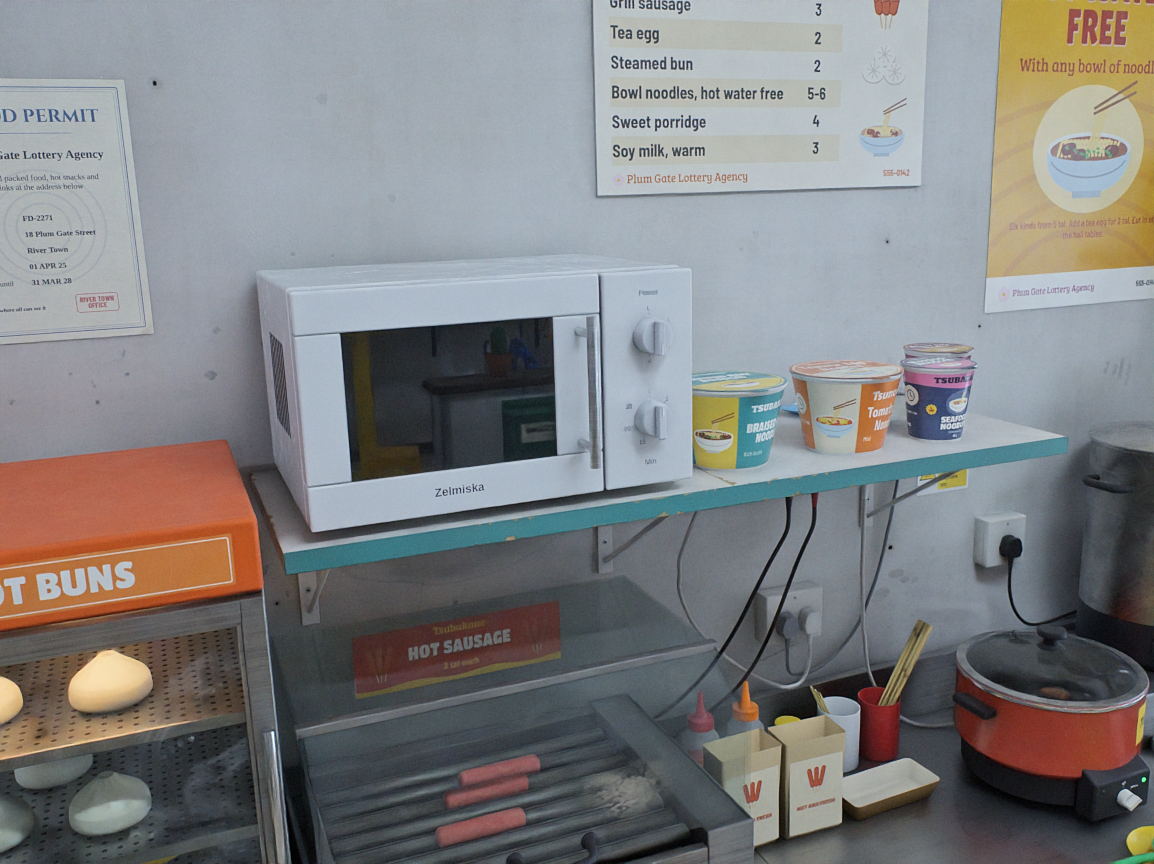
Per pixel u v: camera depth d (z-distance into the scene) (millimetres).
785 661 1769
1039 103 1739
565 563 1573
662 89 1477
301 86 1302
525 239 1450
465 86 1378
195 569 970
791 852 1499
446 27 1354
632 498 1206
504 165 1419
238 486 1087
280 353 1145
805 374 1356
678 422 1206
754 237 1587
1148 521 1727
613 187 1478
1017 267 1790
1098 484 1745
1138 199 1864
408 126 1360
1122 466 1743
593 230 1486
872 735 1719
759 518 1691
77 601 937
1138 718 1544
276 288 1115
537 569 1558
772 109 1548
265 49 1278
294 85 1298
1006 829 1537
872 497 1766
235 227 1305
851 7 1565
